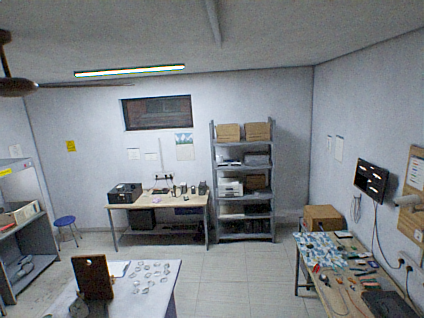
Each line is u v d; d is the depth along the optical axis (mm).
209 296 2828
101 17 1001
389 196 1895
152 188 4102
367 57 2110
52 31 1148
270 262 3337
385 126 1907
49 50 1533
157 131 3826
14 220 2965
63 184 4164
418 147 1558
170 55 1997
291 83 3529
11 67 2078
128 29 1193
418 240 1547
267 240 3841
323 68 3112
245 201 4084
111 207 3508
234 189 3588
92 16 983
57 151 4001
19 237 3533
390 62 1813
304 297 2731
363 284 1805
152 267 2239
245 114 3686
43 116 3847
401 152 1738
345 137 2597
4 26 1041
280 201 4053
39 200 3345
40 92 3743
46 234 3496
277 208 4091
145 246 3875
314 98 3503
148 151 3924
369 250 2214
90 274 1828
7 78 1092
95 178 4103
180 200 3575
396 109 1771
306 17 1170
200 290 2925
